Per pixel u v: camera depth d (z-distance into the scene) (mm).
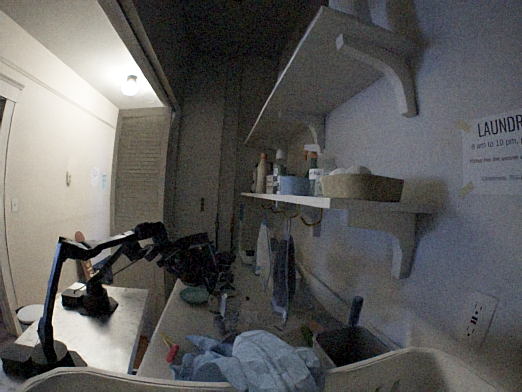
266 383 159
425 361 198
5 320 1054
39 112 1431
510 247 195
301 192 689
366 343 374
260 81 1855
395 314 464
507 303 179
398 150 512
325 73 600
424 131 410
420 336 360
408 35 394
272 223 1934
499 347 166
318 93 753
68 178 2053
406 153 481
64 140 1917
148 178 1624
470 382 126
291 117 967
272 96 832
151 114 1584
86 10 982
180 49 1359
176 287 986
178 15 1101
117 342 632
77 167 2254
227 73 1780
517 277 172
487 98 226
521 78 146
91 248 514
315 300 917
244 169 1883
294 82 692
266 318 767
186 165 1828
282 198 635
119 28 652
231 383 178
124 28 640
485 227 252
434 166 387
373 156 630
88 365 475
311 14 1031
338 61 519
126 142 1607
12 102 1058
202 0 1101
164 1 800
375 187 375
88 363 484
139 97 2795
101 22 1159
